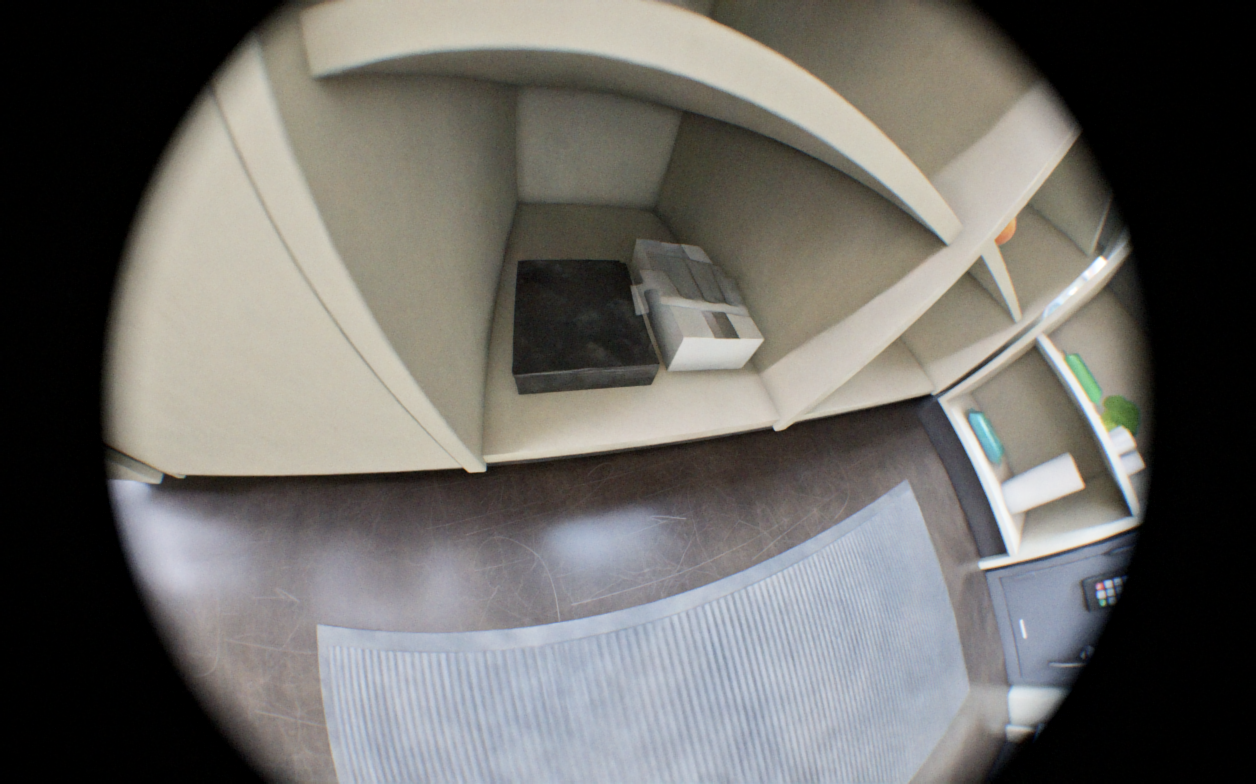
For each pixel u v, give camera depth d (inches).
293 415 4.49
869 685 9.49
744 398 14.16
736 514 15.38
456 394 7.67
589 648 10.10
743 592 12.66
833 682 9.78
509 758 6.28
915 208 3.98
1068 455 9.25
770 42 7.75
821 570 13.84
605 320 12.82
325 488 10.70
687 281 19.30
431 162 4.64
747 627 11.59
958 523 18.10
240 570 6.16
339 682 5.78
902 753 6.04
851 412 22.76
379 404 5.24
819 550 14.59
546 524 13.19
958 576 14.58
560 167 20.80
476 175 8.52
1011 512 14.67
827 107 2.46
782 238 11.99
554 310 12.57
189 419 2.78
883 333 7.95
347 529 10.10
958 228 4.36
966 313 17.54
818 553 14.46
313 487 10.44
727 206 15.63
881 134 2.68
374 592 9.02
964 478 19.74
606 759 7.02
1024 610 9.16
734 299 14.71
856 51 4.58
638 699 9.00
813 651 10.93
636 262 16.99
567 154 19.87
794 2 5.19
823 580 13.48
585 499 14.32
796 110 2.57
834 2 3.80
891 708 8.31
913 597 13.11
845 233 8.60
